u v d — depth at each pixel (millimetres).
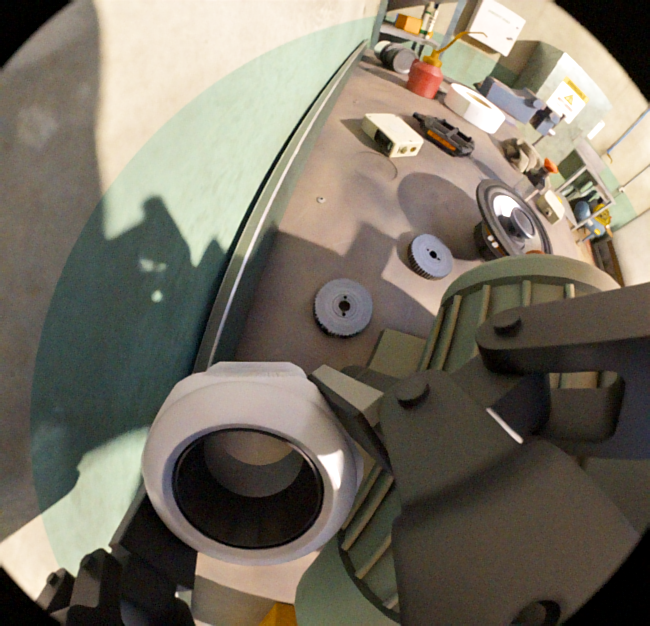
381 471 105
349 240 217
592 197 1166
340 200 229
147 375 96
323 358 188
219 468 74
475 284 99
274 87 119
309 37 115
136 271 75
